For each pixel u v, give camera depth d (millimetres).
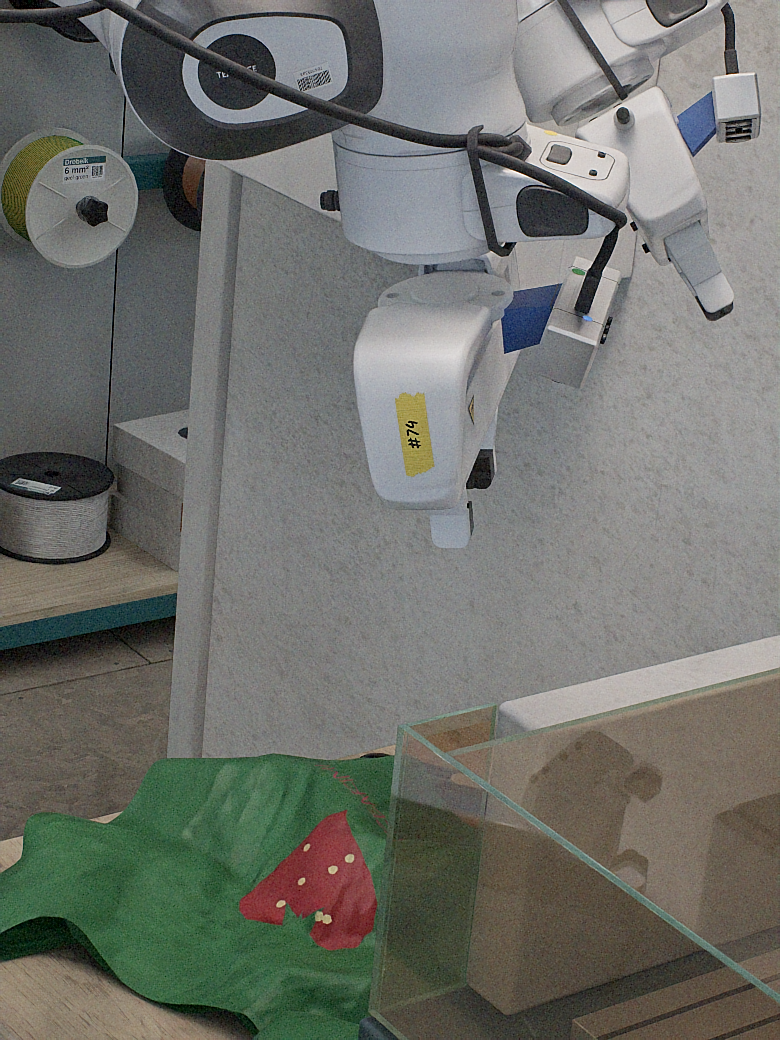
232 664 2400
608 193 1087
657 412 1834
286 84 1042
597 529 1912
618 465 1880
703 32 1424
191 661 2436
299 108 1047
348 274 2137
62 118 4037
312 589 2261
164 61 1036
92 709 3744
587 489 1915
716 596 1811
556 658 1979
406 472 1084
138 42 1040
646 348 1834
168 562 3967
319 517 2233
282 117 1047
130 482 4032
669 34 1378
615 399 1871
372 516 2163
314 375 2205
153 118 1055
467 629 2072
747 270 1733
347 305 2146
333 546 2221
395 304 1124
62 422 4253
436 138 1063
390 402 1076
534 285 1780
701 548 1817
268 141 1059
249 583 2350
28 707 3731
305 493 2246
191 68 1035
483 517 2031
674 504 1834
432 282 1161
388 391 1075
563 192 1076
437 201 1087
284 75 1040
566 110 1390
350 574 2206
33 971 1471
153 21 998
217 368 2315
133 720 3723
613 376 1869
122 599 3863
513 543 2003
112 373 4276
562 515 1945
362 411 1080
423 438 1077
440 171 1081
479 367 1141
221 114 1044
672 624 1856
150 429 4006
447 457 1078
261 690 2362
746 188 1722
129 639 3980
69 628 3824
